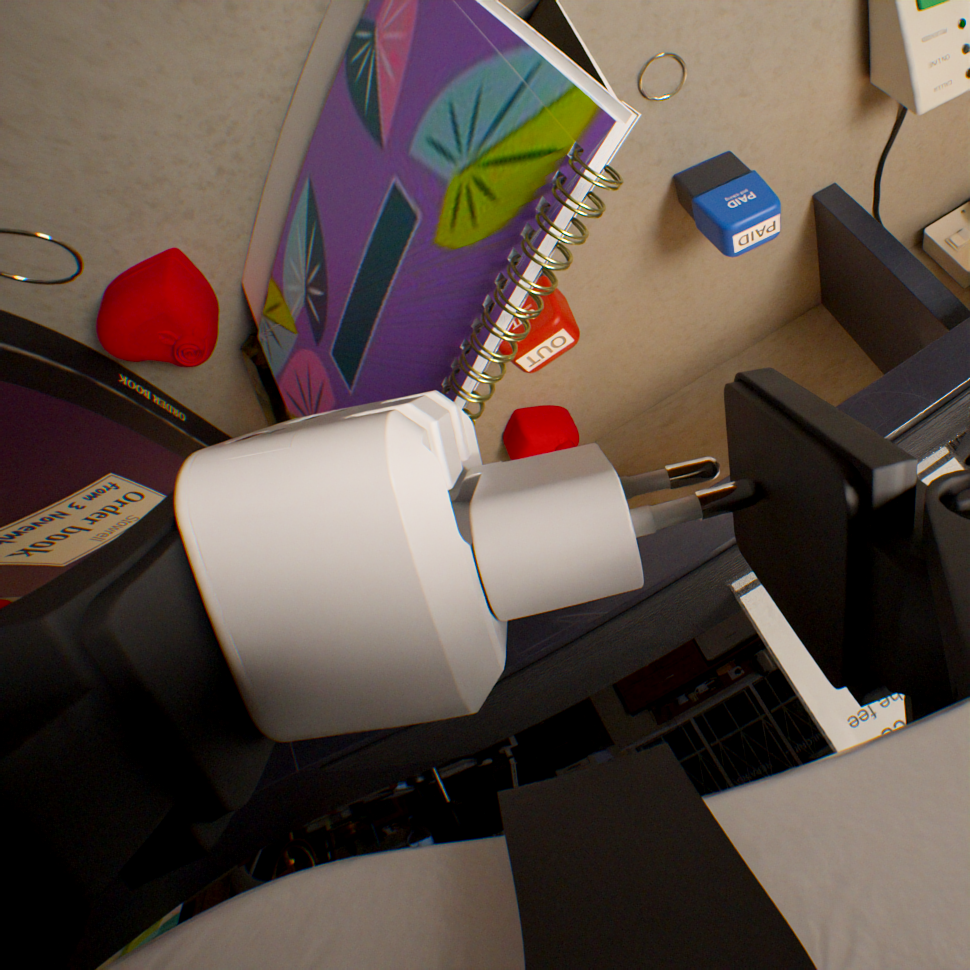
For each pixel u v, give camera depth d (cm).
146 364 27.2
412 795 413.0
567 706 51.0
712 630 401.0
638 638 41.0
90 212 20.5
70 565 31.0
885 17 35.7
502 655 6.4
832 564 6.1
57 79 17.3
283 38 20.8
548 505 6.7
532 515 6.6
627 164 38.0
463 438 9.1
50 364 22.0
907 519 5.7
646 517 7.5
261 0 19.0
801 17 35.5
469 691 5.8
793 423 7.0
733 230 37.4
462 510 7.8
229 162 23.3
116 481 28.6
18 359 21.2
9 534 27.2
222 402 32.8
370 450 5.5
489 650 6.2
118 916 36.6
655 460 60.1
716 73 35.9
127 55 17.7
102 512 29.5
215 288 27.4
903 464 5.5
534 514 6.6
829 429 6.4
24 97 17.2
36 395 22.6
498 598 6.3
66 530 28.9
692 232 46.3
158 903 41.4
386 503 5.4
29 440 24.0
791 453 6.7
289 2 19.8
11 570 29.1
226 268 27.1
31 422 23.4
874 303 51.6
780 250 54.0
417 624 5.5
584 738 385.5
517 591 6.4
